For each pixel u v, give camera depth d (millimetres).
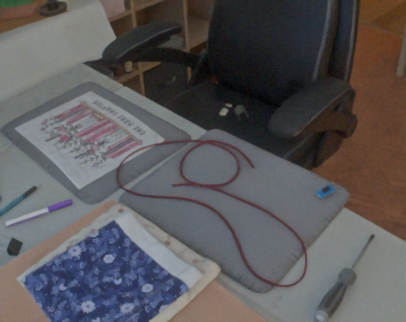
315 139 1422
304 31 1318
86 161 1041
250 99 1560
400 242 834
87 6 1435
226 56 1521
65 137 1113
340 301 730
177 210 913
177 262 777
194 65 1697
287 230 861
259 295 770
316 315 716
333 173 2083
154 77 2320
